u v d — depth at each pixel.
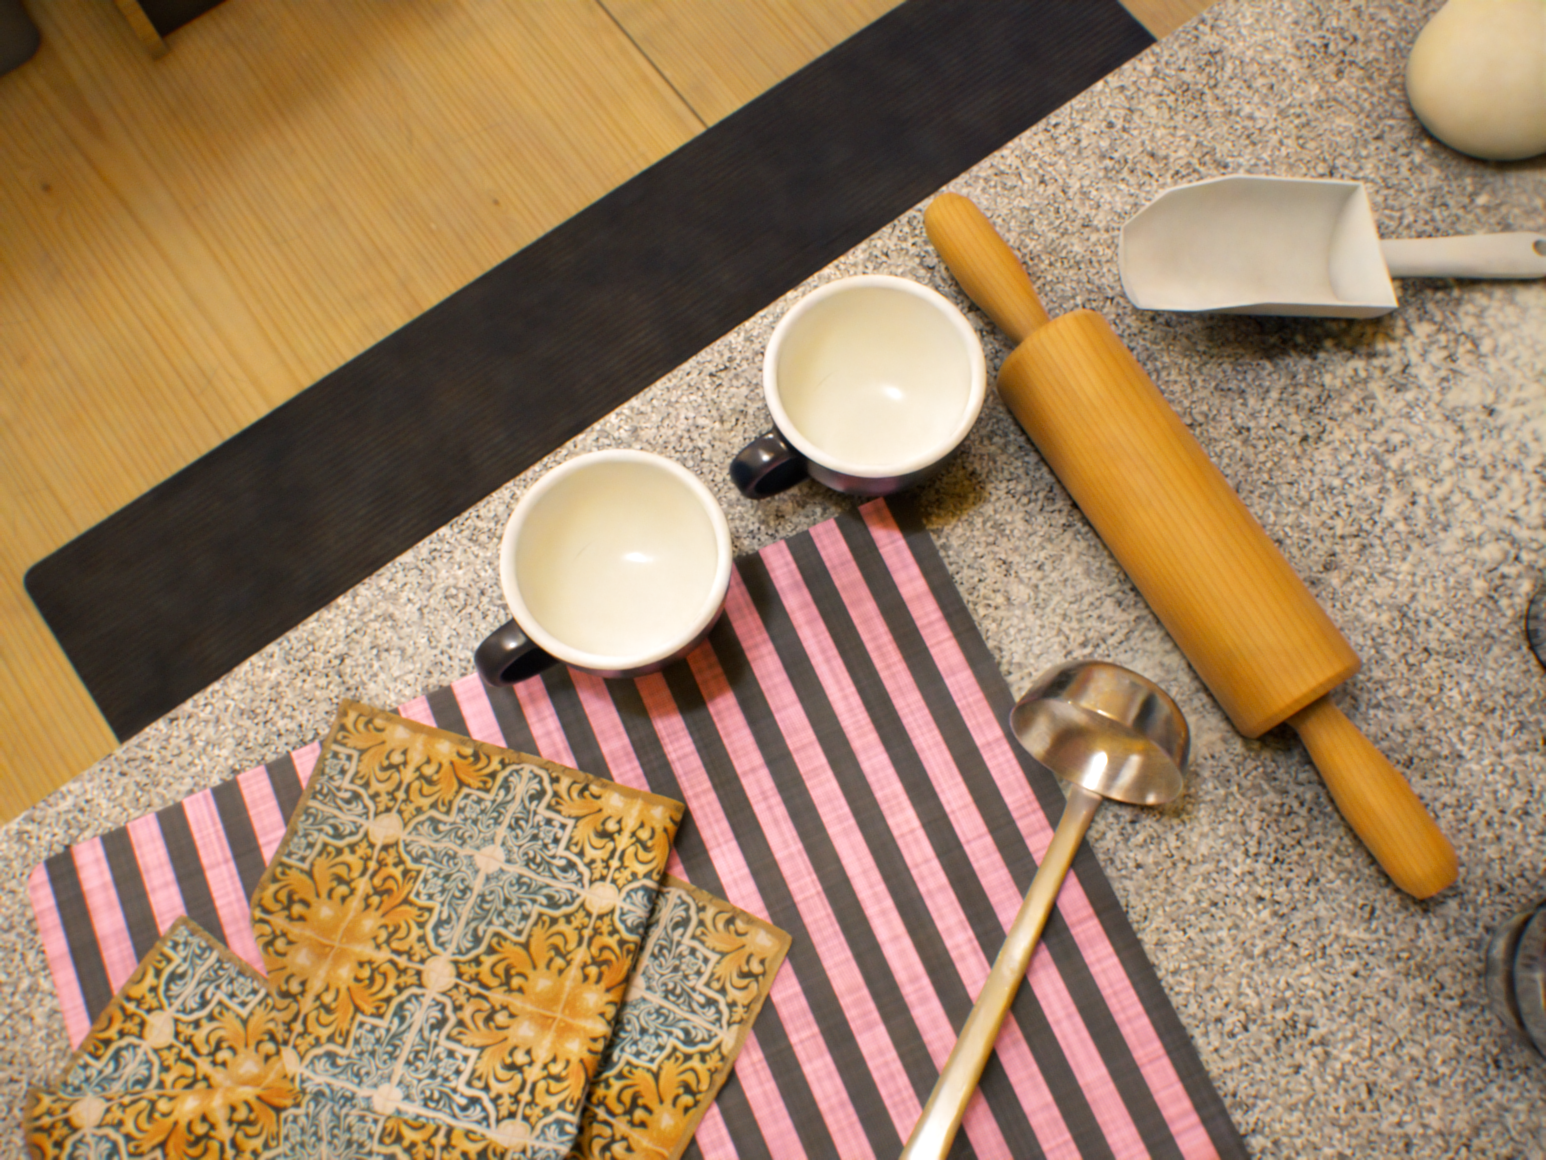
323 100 1.767
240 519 1.596
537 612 0.578
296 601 1.565
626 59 1.778
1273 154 0.682
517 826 0.580
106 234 1.715
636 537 0.614
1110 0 1.789
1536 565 0.617
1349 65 0.696
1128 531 0.580
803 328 0.603
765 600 0.616
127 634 1.557
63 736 1.527
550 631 0.578
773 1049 0.560
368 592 0.623
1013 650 0.610
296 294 1.685
